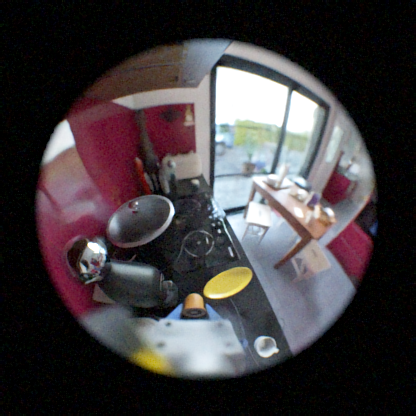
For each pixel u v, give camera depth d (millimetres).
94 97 231
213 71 630
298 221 837
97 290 222
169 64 184
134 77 211
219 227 613
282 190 1214
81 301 156
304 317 707
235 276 410
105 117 351
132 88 292
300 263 1218
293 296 919
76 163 229
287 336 608
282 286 1035
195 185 911
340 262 1041
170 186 973
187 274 424
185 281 402
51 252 123
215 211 712
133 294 173
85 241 116
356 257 773
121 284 164
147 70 192
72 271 86
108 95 272
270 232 1667
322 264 769
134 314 283
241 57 540
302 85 722
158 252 343
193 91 744
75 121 187
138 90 332
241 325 270
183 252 498
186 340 58
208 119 954
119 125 500
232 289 371
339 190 1903
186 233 582
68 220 196
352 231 868
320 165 1627
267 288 1047
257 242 1540
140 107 721
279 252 1388
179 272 426
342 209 2070
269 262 1292
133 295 172
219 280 400
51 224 138
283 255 1345
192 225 625
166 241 353
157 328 68
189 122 888
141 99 676
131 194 671
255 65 599
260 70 671
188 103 787
